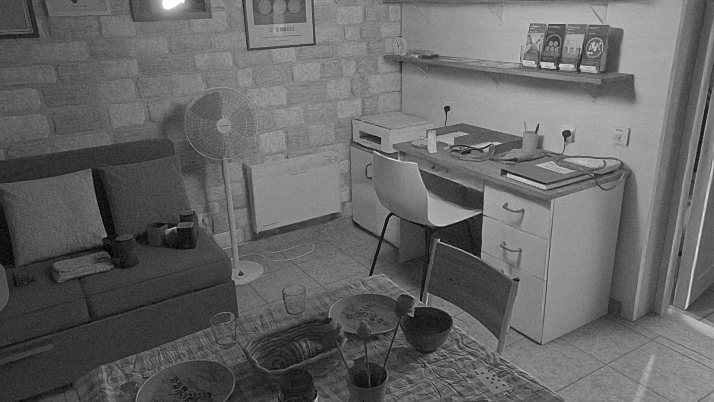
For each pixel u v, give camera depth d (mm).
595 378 2400
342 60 3668
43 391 2358
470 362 1303
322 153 3694
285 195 3586
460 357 1322
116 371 1308
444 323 1367
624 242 2739
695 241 2728
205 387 1239
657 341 2638
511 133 3199
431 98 3725
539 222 2459
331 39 3582
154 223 2818
